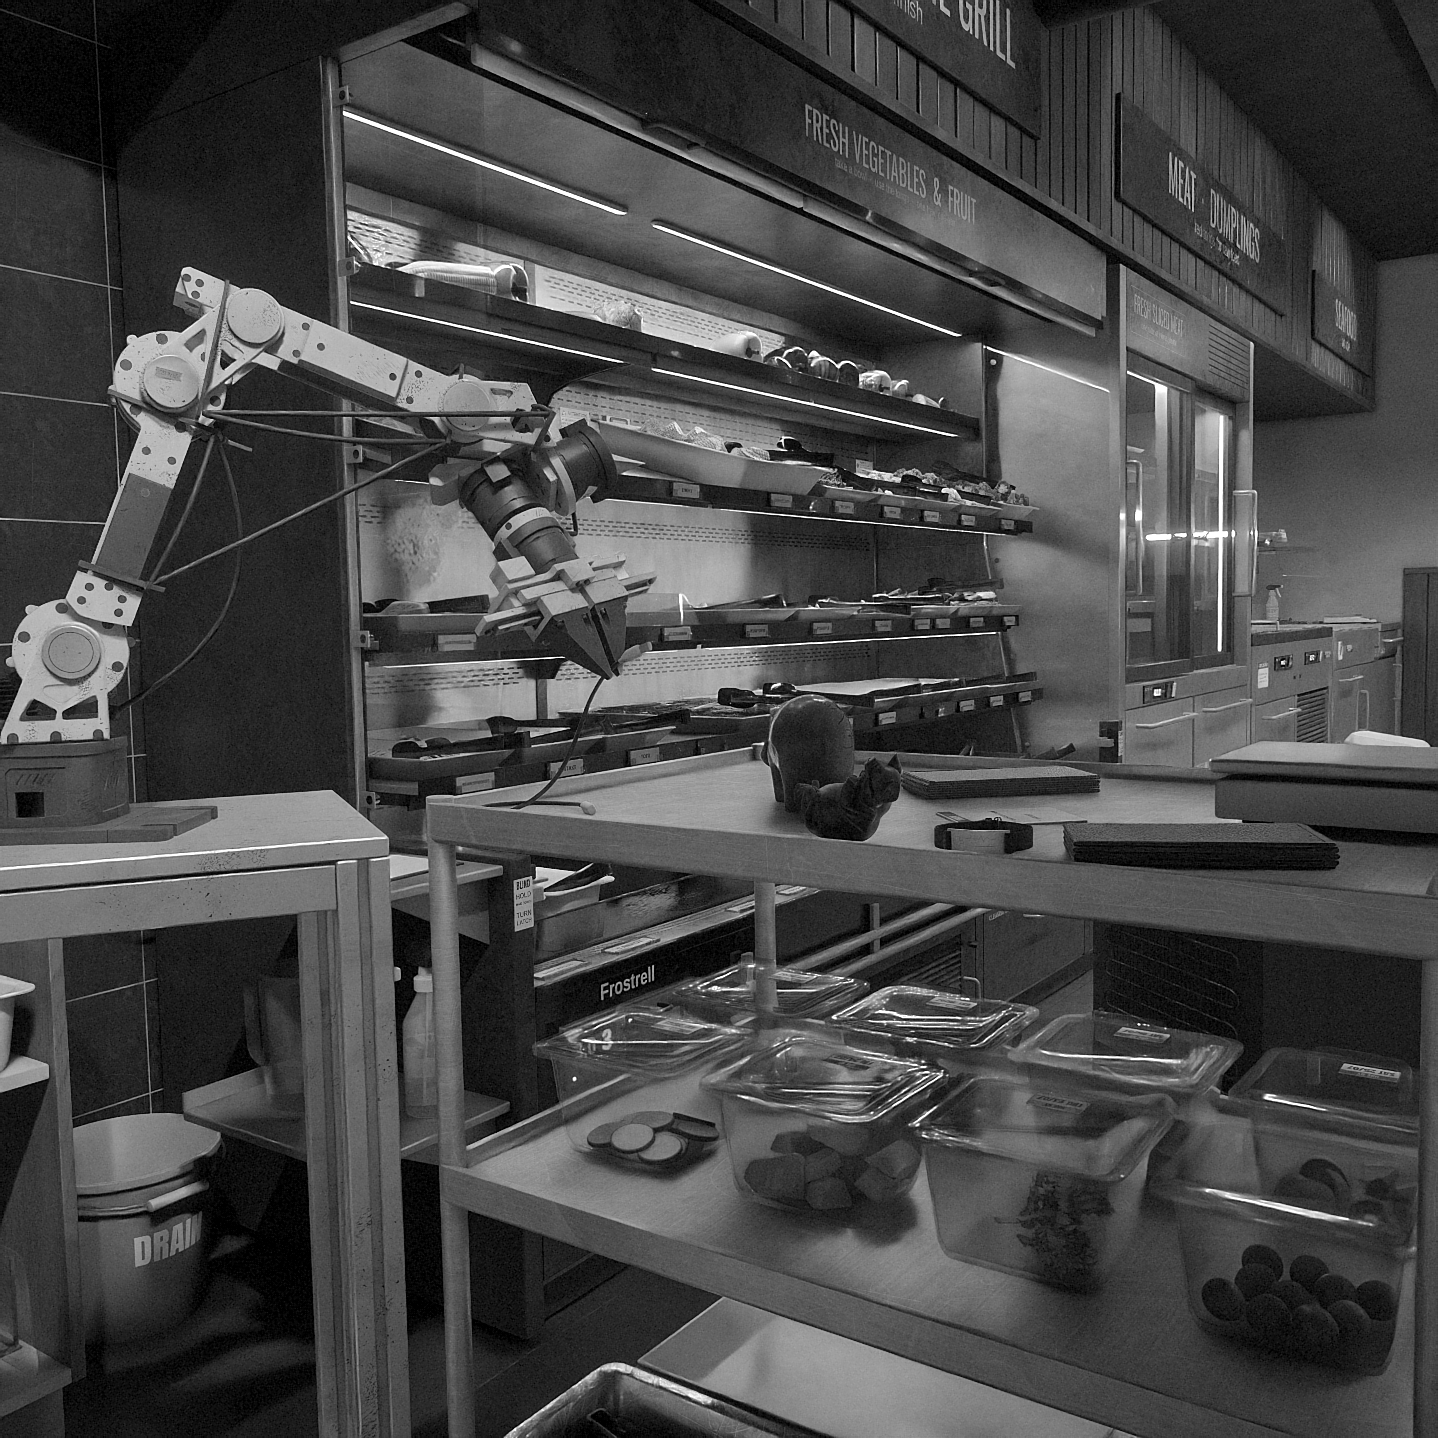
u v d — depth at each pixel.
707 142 2.226
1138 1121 1.207
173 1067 2.336
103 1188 1.877
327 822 1.115
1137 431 5.277
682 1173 1.224
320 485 2.002
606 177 2.504
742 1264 1.027
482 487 1.199
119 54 2.218
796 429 3.832
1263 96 5.259
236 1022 2.220
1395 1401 0.855
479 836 1.158
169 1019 2.332
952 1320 0.962
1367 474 7.976
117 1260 1.905
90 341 2.259
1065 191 3.882
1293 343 6.203
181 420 1.077
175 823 1.059
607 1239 1.105
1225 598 5.083
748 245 2.986
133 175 2.219
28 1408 1.669
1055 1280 1.017
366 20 1.876
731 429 3.569
